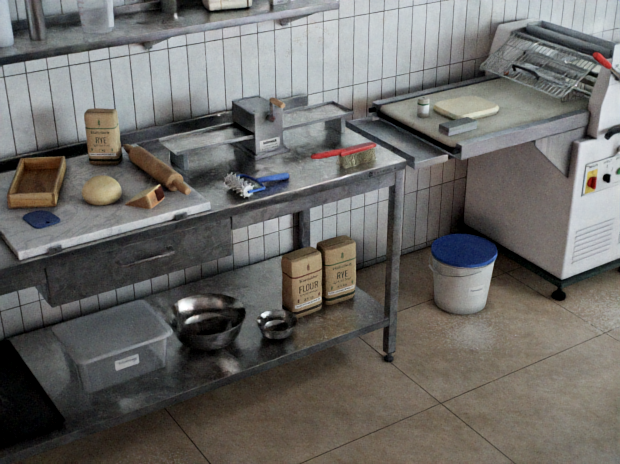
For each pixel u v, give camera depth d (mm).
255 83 3910
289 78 3991
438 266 4229
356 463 3421
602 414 3664
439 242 4320
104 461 3432
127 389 3443
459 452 3472
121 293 3962
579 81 3976
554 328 4190
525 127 3862
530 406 3707
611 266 4463
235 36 3775
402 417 3649
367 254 4643
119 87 3592
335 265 3867
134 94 3637
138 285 3992
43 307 3789
